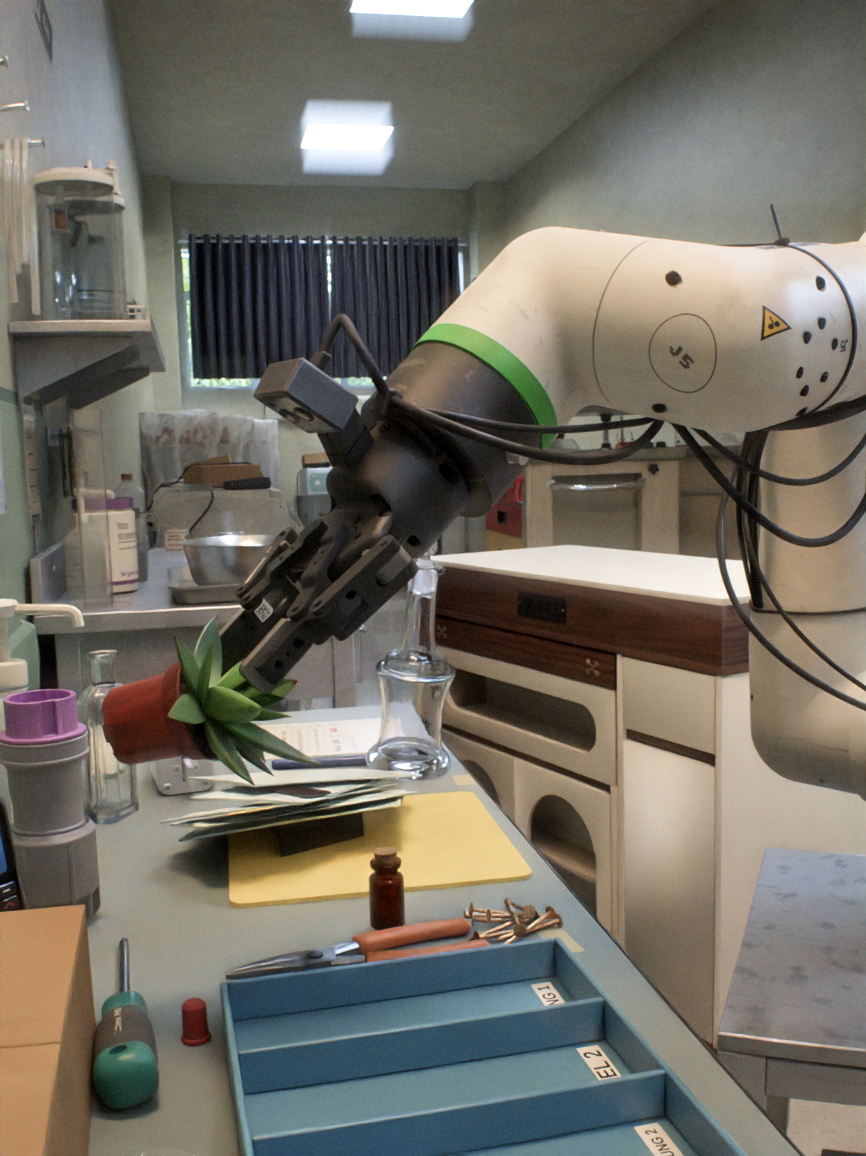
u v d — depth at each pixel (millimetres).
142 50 5921
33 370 1996
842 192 4508
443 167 8706
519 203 8890
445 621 2607
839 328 623
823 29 4527
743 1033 883
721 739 1877
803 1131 1791
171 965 712
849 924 1078
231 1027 578
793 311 592
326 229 9253
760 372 590
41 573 1964
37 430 2226
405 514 635
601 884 2195
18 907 646
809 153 4729
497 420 649
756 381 593
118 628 1993
